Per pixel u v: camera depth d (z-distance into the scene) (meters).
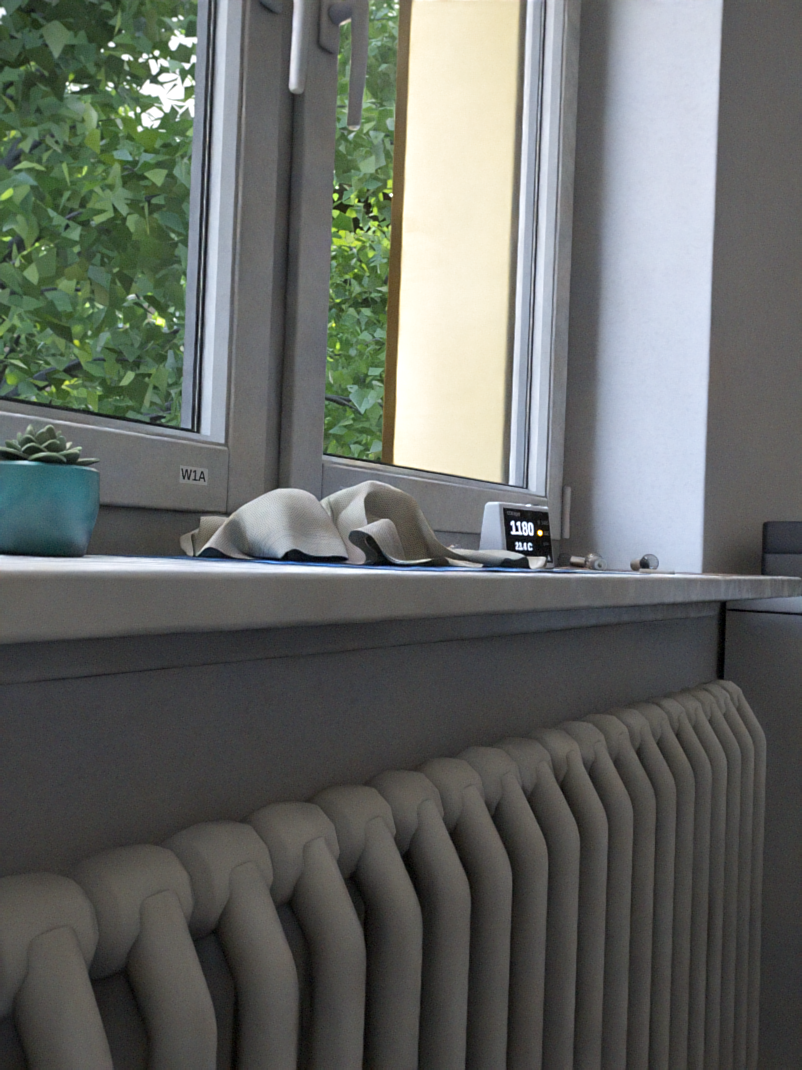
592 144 1.667
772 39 1.805
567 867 0.798
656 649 1.374
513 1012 0.750
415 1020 0.605
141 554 0.915
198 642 0.617
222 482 0.970
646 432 1.596
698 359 1.553
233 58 0.985
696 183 1.566
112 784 0.592
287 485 1.058
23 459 0.659
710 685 1.280
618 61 1.647
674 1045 1.043
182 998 0.458
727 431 1.634
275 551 0.754
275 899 0.562
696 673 1.526
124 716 0.598
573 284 1.677
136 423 0.901
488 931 0.699
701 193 1.561
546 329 1.583
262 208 1.009
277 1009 0.502
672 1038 1.044
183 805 0.640
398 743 0.846
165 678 0.625
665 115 1.598
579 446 1.660
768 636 1.556
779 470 1.931
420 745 0.875
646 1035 0.949
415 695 0.866
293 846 0.564
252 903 0.517
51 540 0.656
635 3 1.634
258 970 0.504
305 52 0.976
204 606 0.458
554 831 0.802
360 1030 0.560
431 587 0.621
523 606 0.727
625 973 0.900
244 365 0.992
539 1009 0.752
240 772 0.684
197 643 0.617
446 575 0.638
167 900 0.477
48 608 0.388
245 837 0.543
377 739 0.820
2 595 0.371
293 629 0.693
